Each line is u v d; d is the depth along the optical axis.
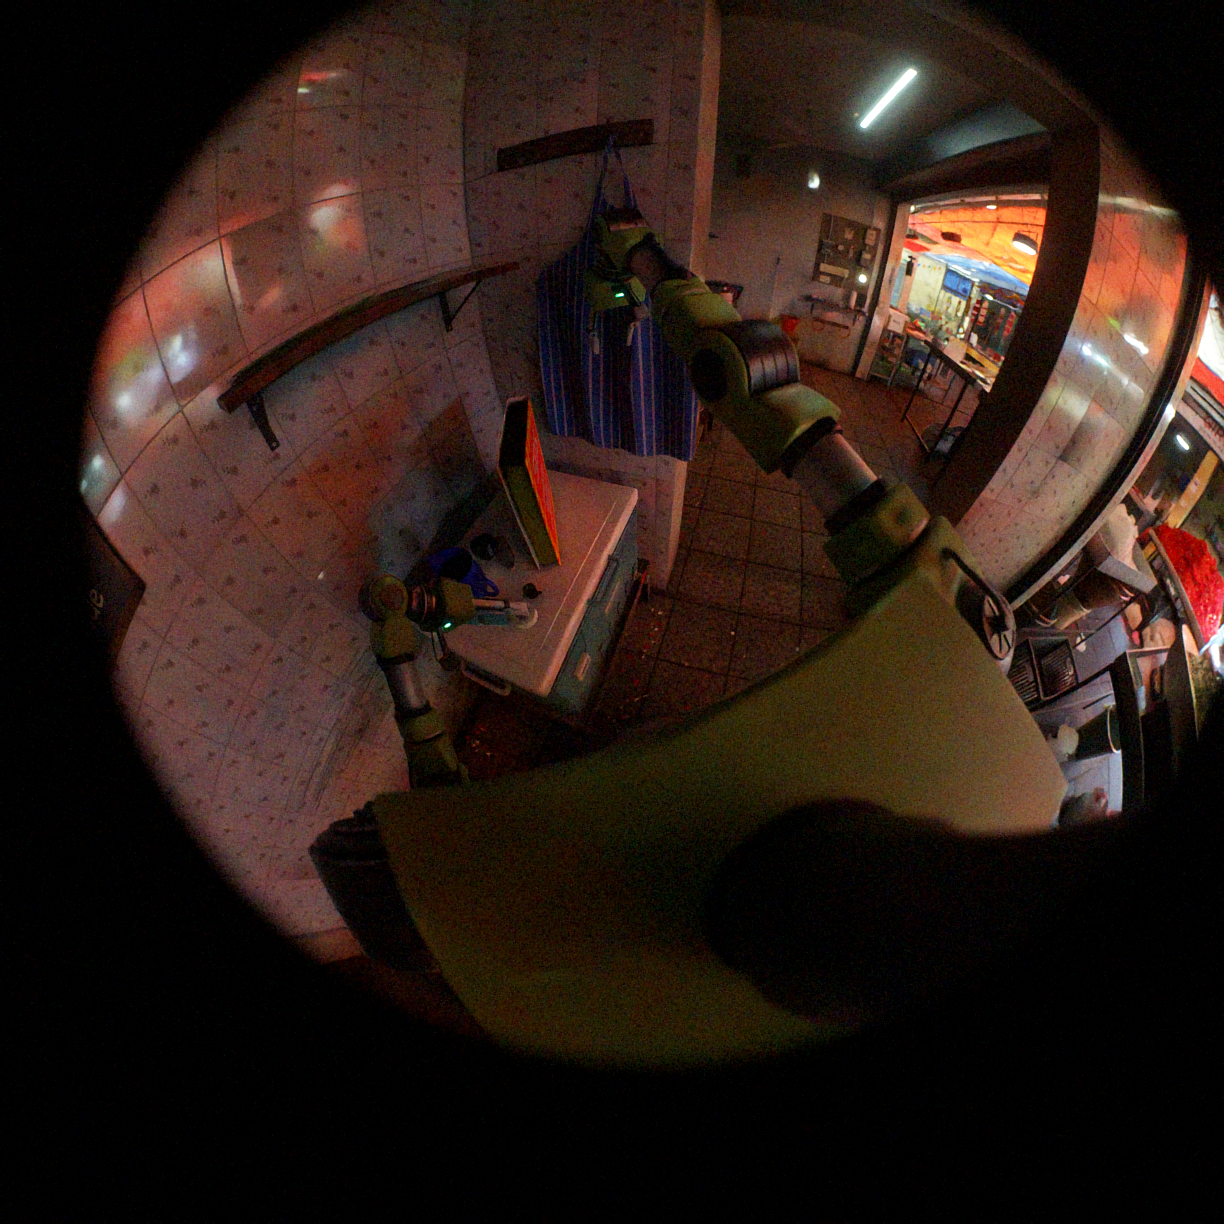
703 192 0.509
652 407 0.812
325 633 0.429
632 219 0.351
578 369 0.756
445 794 0.066
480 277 0.484
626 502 0.884
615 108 0.335
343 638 0.480
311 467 0.391
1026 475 0.582
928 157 0.948
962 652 0.106
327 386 0.389
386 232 0.367
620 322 0.681
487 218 0.547
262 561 0.286
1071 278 0.234
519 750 0.909
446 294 0.608
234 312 0.140
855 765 0.080
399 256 0.430
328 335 0.247
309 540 0.400
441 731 0.312
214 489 0.179
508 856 0.054
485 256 0.624
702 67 0.241
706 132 0.395
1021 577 0.814
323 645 0.419
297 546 0.371
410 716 0.289
